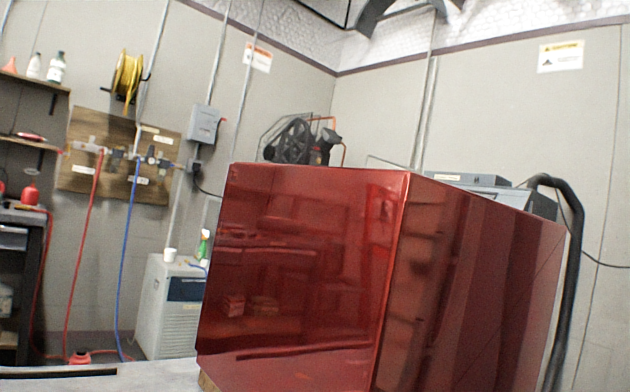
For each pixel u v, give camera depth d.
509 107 2.197
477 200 0.485
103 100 2.295
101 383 0.602
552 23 2.142
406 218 0.389
